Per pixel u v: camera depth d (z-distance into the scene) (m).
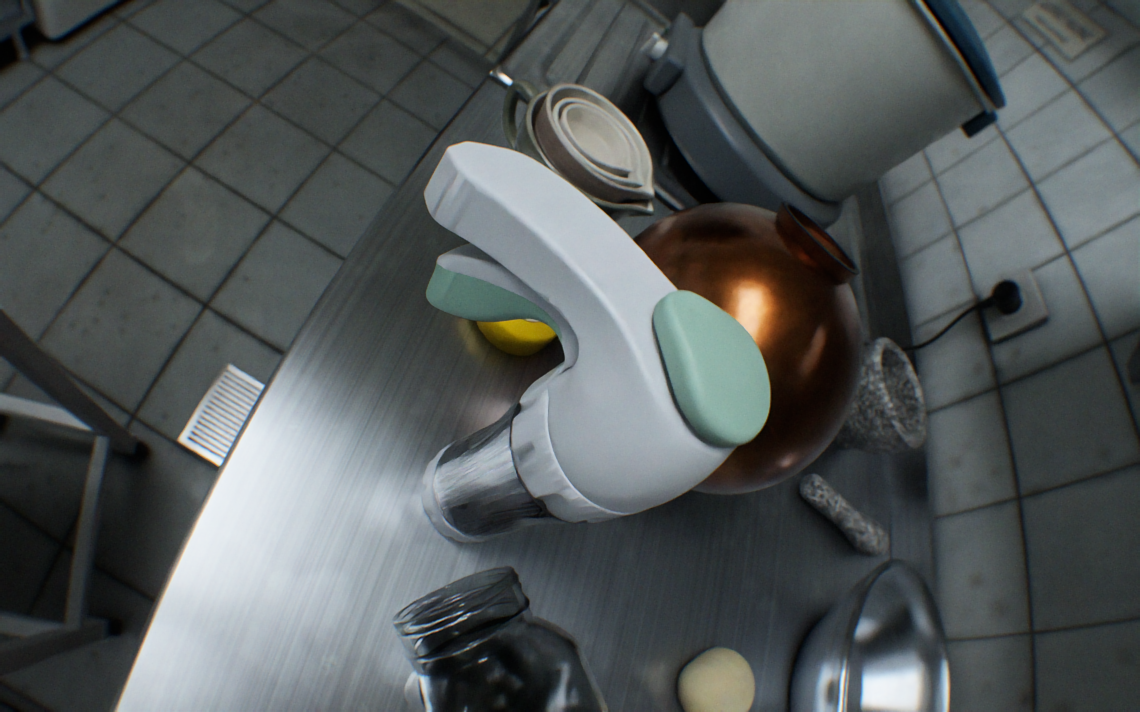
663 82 0.551
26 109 0.811
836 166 0.505
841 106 0.445
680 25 0.583
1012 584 0.395
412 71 1.584
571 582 0.313
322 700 0.210
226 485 0.226
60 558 0.643
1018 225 0.568
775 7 0.440
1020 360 0.500
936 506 0.526
